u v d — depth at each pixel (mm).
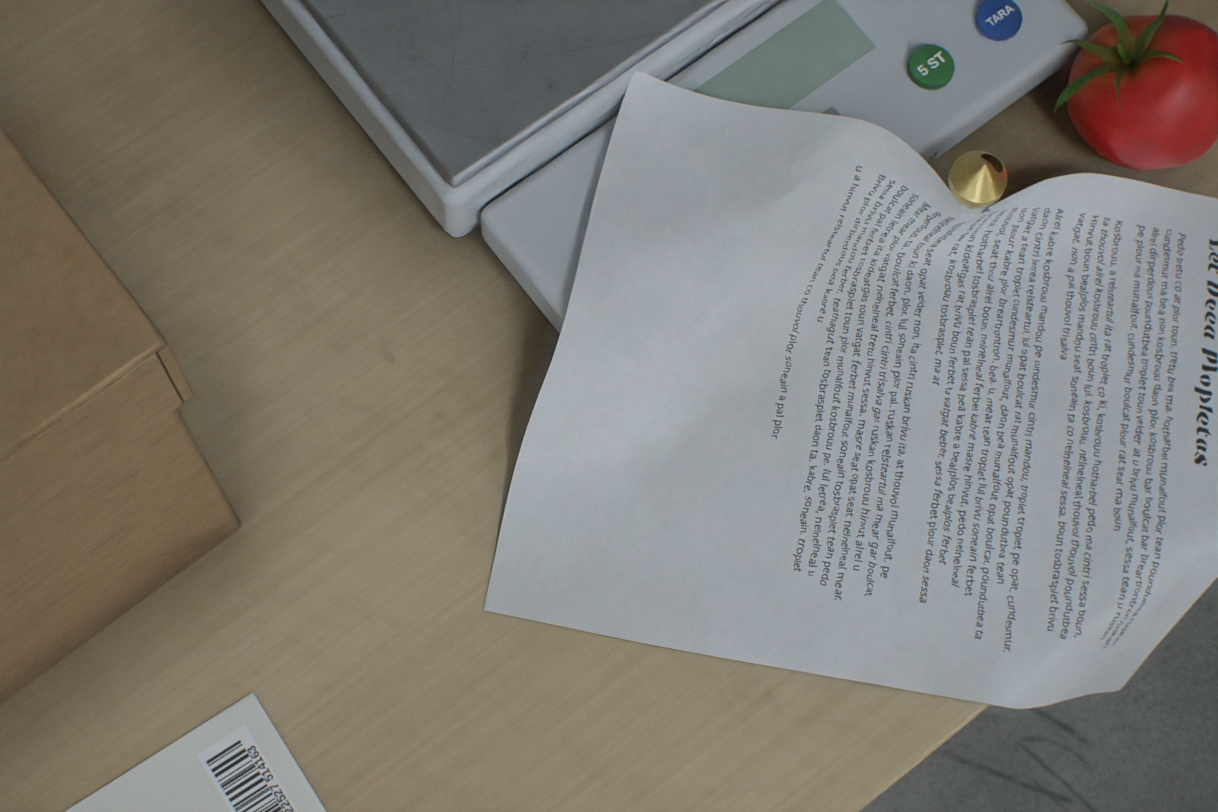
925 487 729
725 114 737
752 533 722
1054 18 755
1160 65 720
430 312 746
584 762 696
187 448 613
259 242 752
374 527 720
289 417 731
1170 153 734
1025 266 757
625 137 730
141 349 519
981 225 749
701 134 735
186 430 601
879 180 730
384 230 755
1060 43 753
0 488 525
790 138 730
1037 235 757
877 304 751
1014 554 722
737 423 735
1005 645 711
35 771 689
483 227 732
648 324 709
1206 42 723
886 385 741
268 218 756
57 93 769
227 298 745
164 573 699
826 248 735
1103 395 742
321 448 728
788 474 729
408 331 743
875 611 713
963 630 713
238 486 723
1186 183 771
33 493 543
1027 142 774
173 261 749
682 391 726
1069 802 1540
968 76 747
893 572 718
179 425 592
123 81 772
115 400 529
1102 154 753
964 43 751
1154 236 762
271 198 758
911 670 708
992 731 1555
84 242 527
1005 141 774
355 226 756
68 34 777
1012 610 716
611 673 705
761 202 722
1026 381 743
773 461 731
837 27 751
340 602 711
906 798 1538
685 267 714
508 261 731
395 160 741
